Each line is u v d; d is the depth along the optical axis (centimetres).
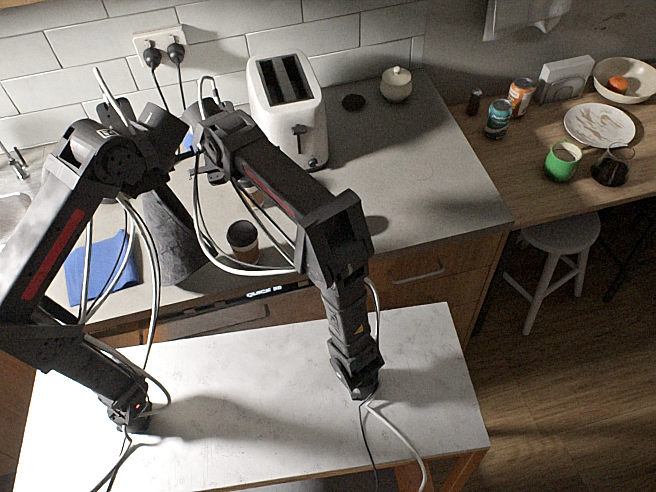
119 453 94.6
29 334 62.1
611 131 158.6
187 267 104.7
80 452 95.0
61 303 114.8
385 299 141.2
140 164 65.7
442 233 120.5
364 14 138.8
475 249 132.4
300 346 104.9
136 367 75.3
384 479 144.7
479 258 136.5
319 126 123.1
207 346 106.0
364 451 92.6
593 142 155.7
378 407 97.0
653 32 169.0
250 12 130.7
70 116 140.9
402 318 107.4
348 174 132.7
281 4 131.1
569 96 168.1
